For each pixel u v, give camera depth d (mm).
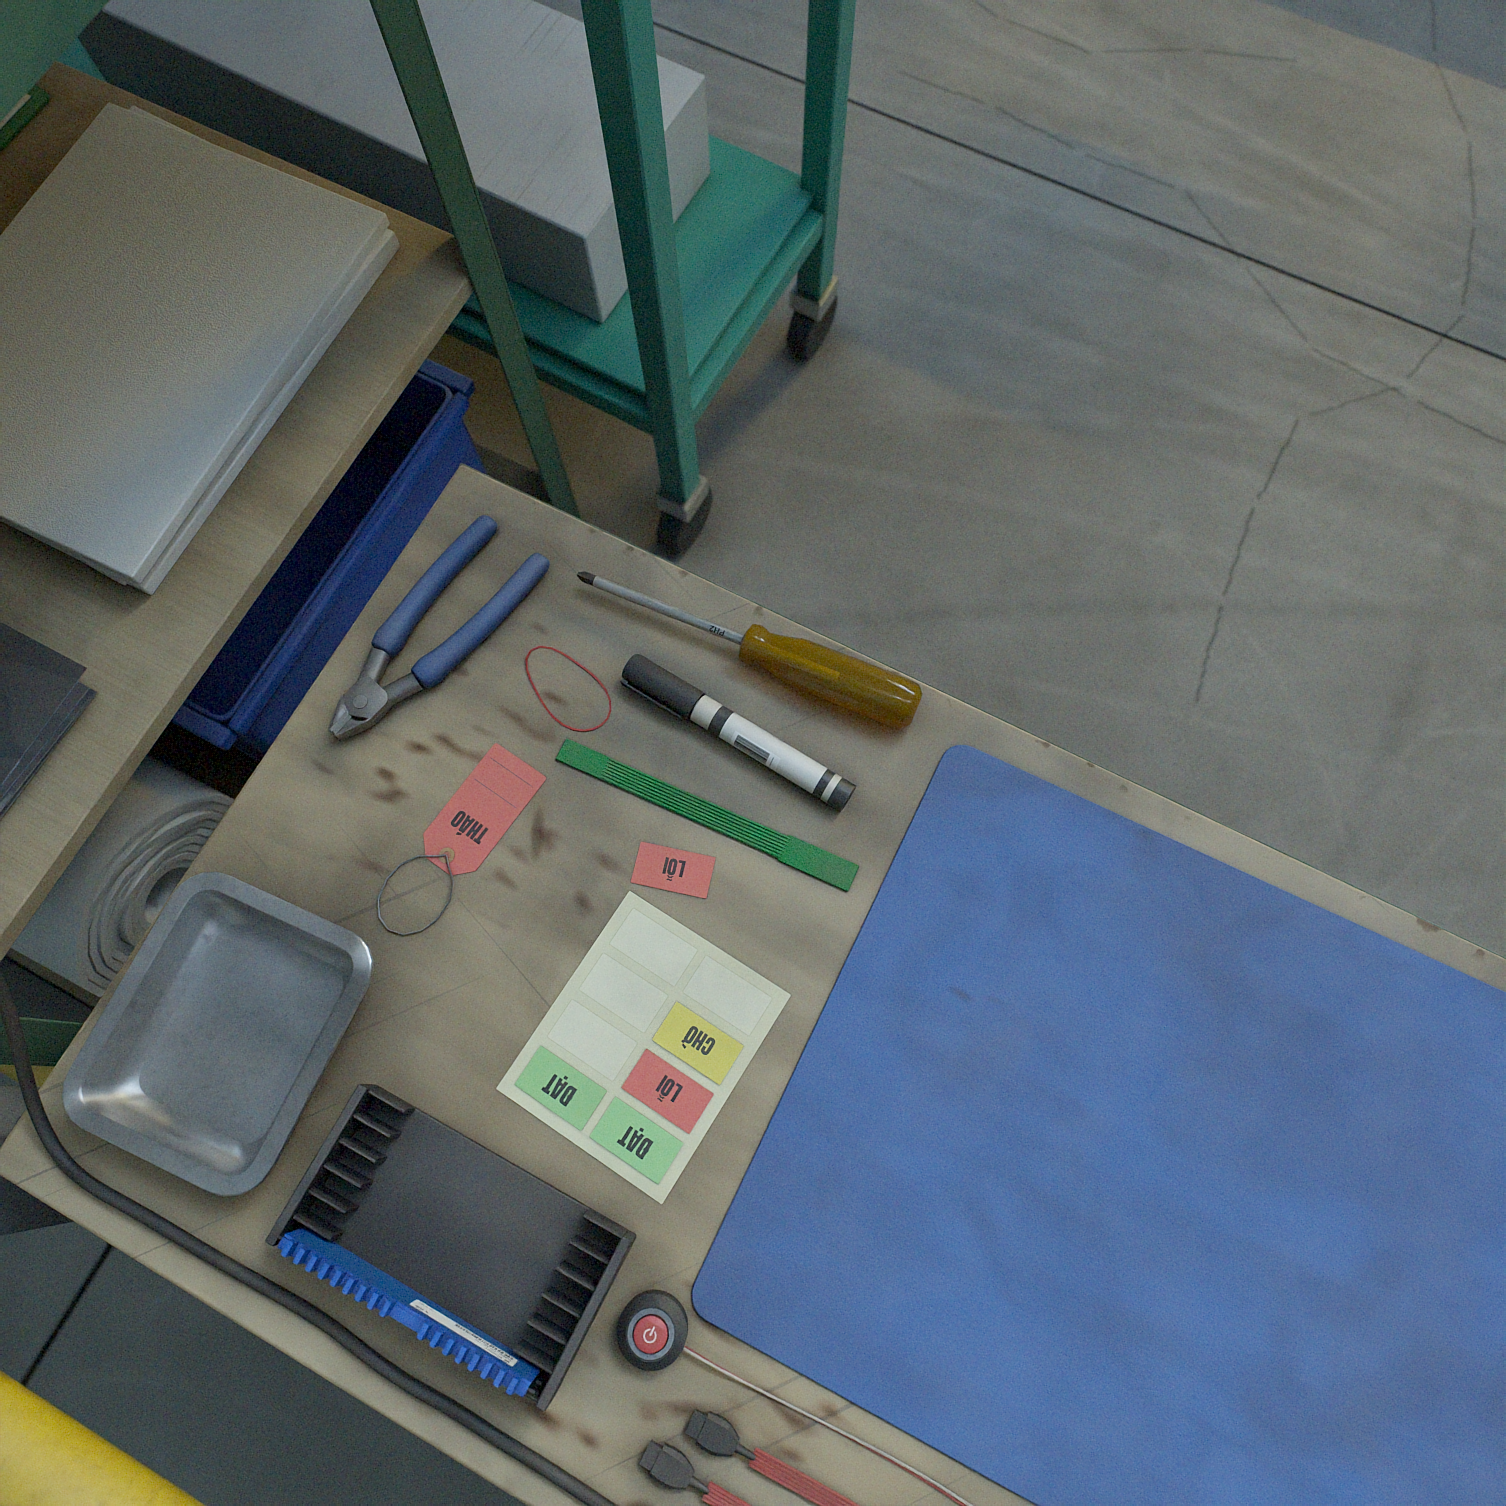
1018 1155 528
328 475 699
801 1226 520
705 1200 526
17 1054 511
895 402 1170
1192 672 1079
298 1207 508
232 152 735
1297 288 1205
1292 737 1059
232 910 563
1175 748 1057
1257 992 549
